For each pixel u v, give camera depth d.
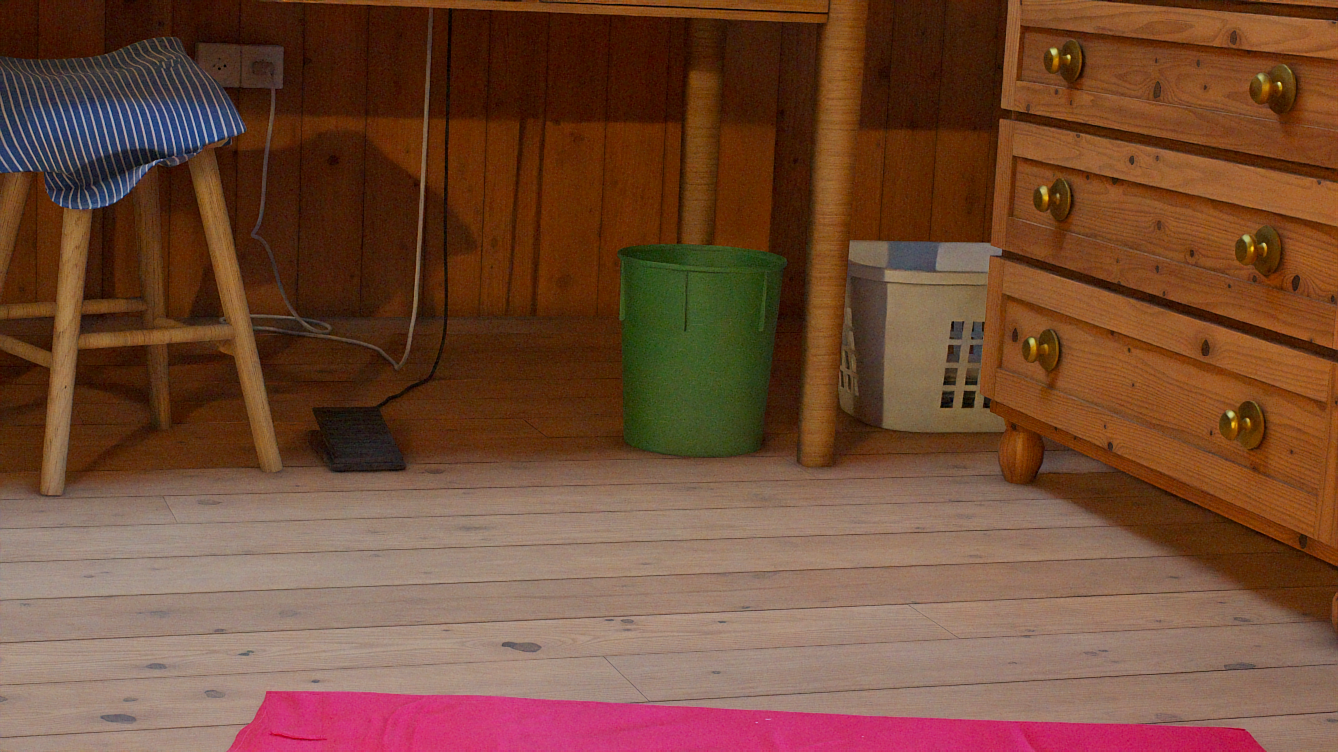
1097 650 2.566
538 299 4.581
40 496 2.999
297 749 2.113
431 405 3.691
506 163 4.513
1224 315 2.767
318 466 3.240
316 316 4.451
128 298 3.332
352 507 3.024
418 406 3.678
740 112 4.641
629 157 4.587
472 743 2.146
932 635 2.592
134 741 2.133
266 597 2.606
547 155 4.536
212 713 2.219
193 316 4.380
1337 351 2.598
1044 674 2.470
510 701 2.268
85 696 2.248
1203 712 2.372
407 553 2.817
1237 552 3.025
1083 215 3.091
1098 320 3.041
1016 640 2.588
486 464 3.304
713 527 3.016
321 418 3.316
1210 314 2.836
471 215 4.509
